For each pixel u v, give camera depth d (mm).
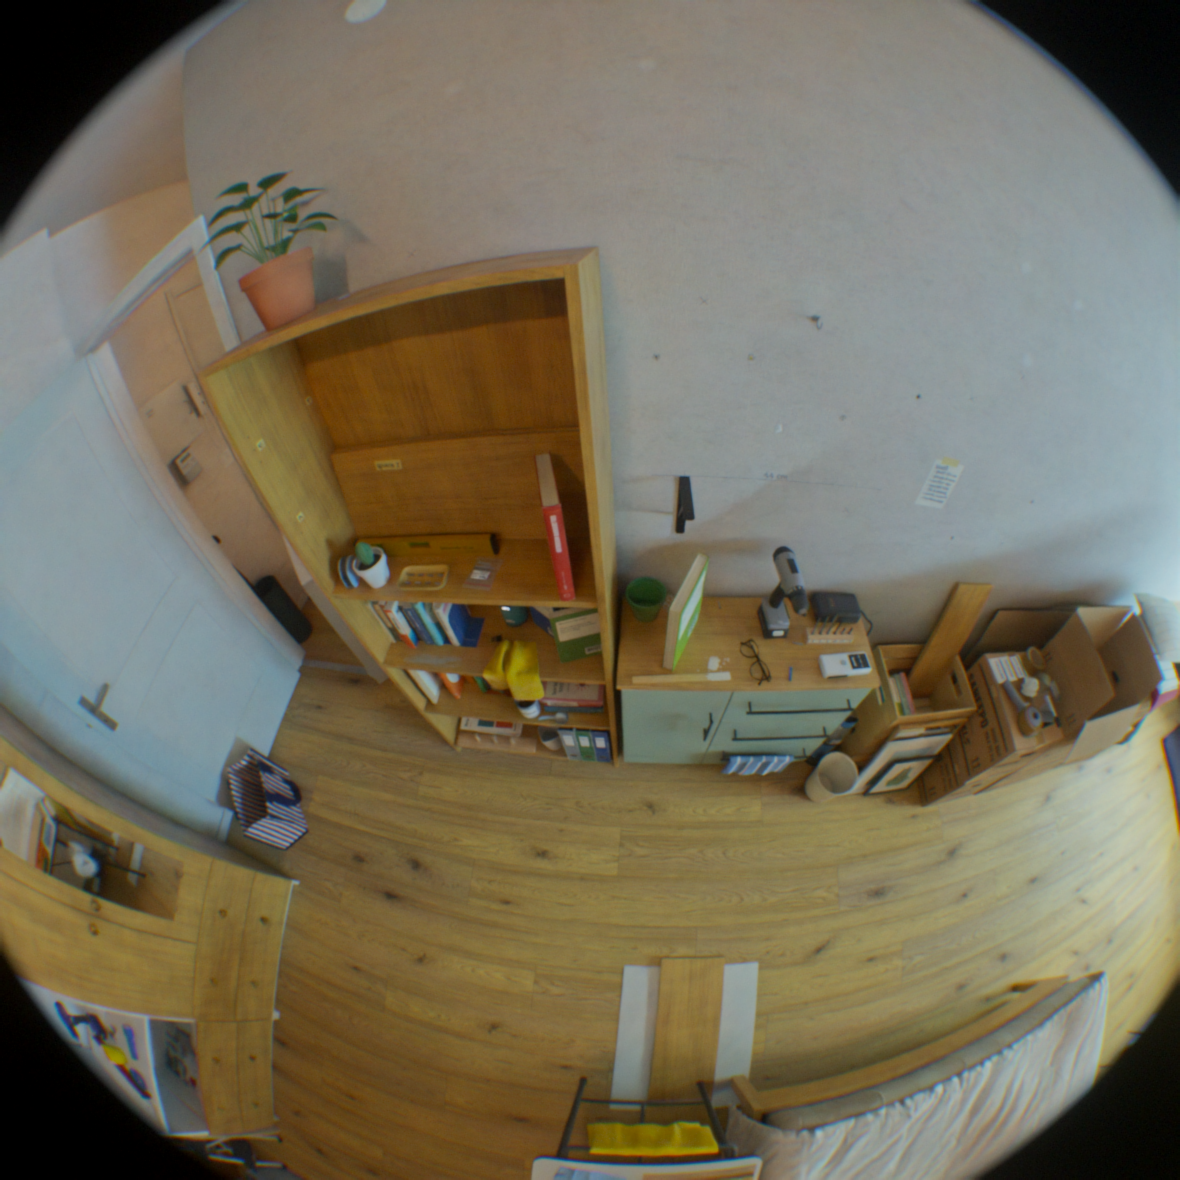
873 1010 866
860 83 250
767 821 1499
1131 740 1164
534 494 958
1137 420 482
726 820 1524
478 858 1471
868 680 1045
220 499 1679
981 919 971
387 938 1215
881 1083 469
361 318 690
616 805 1605
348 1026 903
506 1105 741
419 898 1346
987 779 1150
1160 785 827
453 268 557
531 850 1494
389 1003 1017
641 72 330
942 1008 752
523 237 596
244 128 274
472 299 675
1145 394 408
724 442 901
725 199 511
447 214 552
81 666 713
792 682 1069
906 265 519
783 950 1138
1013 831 1186
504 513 996
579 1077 850
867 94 265
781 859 1387
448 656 1217
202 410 1402
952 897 1095
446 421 889
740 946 1178
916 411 752
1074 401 569
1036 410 639
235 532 1816
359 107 336
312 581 1477
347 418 880
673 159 465
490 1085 806
